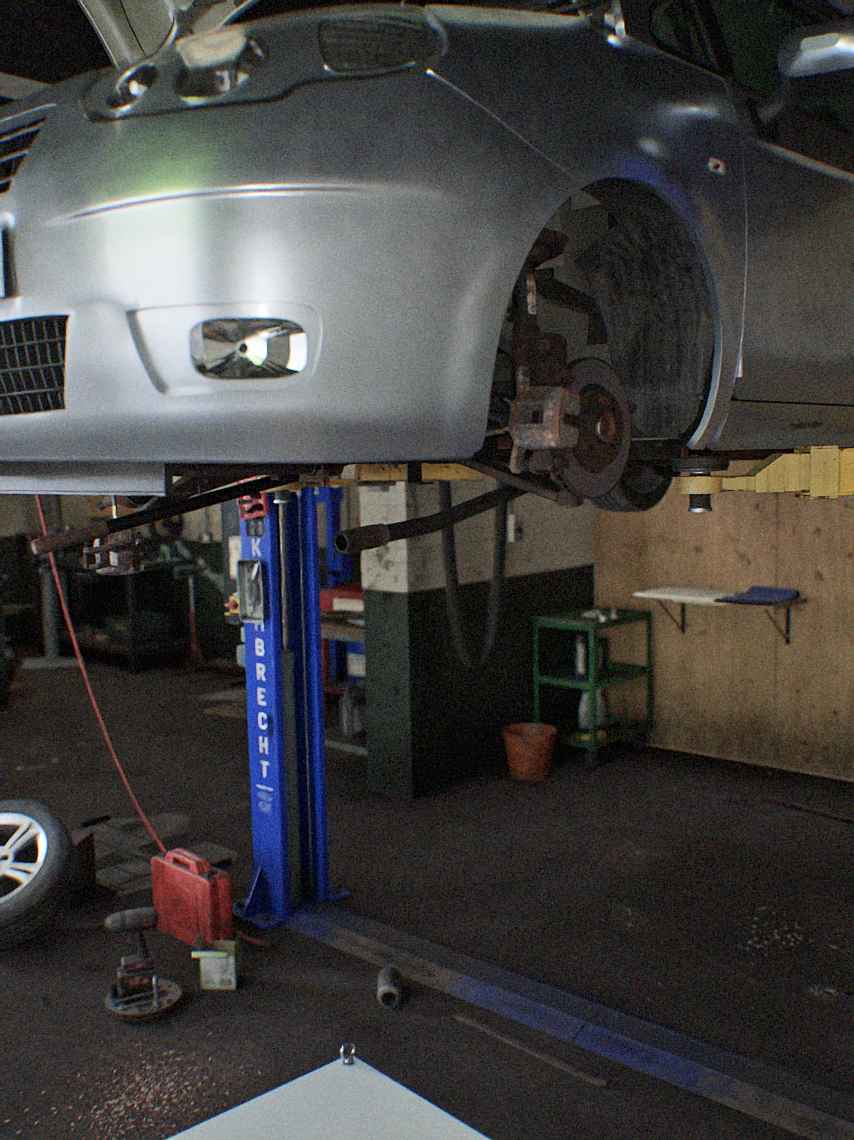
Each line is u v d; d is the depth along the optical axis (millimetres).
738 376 2310
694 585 6643
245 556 4379
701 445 2296
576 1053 3406
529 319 2105
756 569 6366
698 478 2404
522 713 6655
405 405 1676
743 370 2308
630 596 6461
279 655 4342
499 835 5384
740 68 3688
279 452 1647
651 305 2295
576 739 6492
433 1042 3491
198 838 5428
